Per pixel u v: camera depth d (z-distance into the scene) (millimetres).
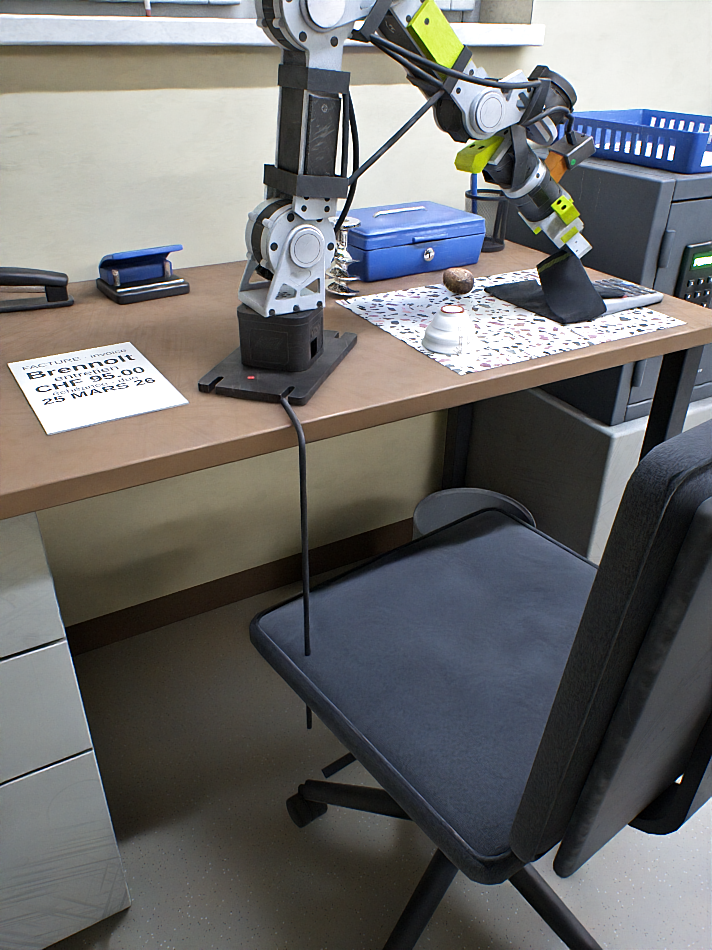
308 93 755
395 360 936
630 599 478
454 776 756
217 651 1549
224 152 1228
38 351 945
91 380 865
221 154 1227
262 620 964
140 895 1114
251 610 1659
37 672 788
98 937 1062
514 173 928
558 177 985
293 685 892
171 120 1166
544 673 870
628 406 1430
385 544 1839
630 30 1513
